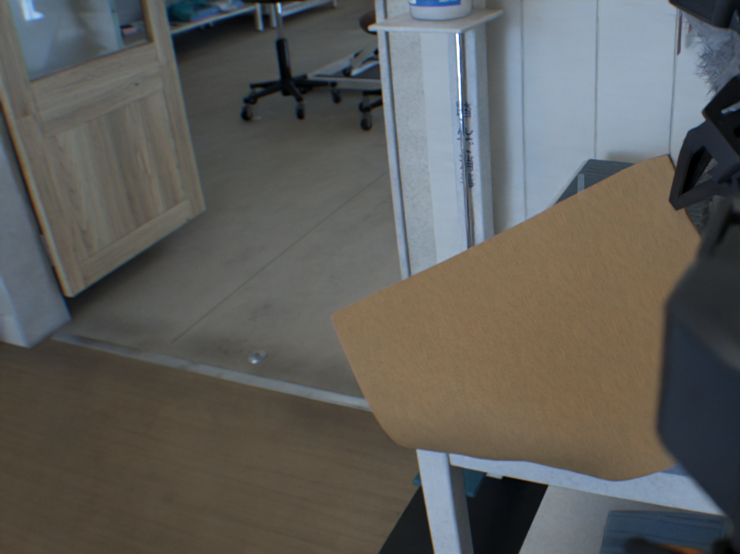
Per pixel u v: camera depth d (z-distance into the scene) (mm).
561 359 572
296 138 2900
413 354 554
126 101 1771
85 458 1321
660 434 192
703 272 186
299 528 1222
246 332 1721
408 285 566
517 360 565
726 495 192
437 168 1149
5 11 1395
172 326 1728
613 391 576
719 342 159
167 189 1971
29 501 1214
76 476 1279
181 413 1456
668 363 182
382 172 2594
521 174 1124
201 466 1330
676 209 584
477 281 574
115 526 1186
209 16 4383
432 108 1103
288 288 1902
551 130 1081
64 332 1682
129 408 1457
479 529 1242
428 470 672
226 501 1261
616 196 588
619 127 1057
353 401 1519
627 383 580
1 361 1567
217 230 2182
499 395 556
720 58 650
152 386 1525
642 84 1020
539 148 1098
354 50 4236
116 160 1774
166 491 1268
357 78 3500
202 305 1815
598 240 591
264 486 1300
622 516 1078
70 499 1228
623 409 575
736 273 186
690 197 561
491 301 572
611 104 1044
